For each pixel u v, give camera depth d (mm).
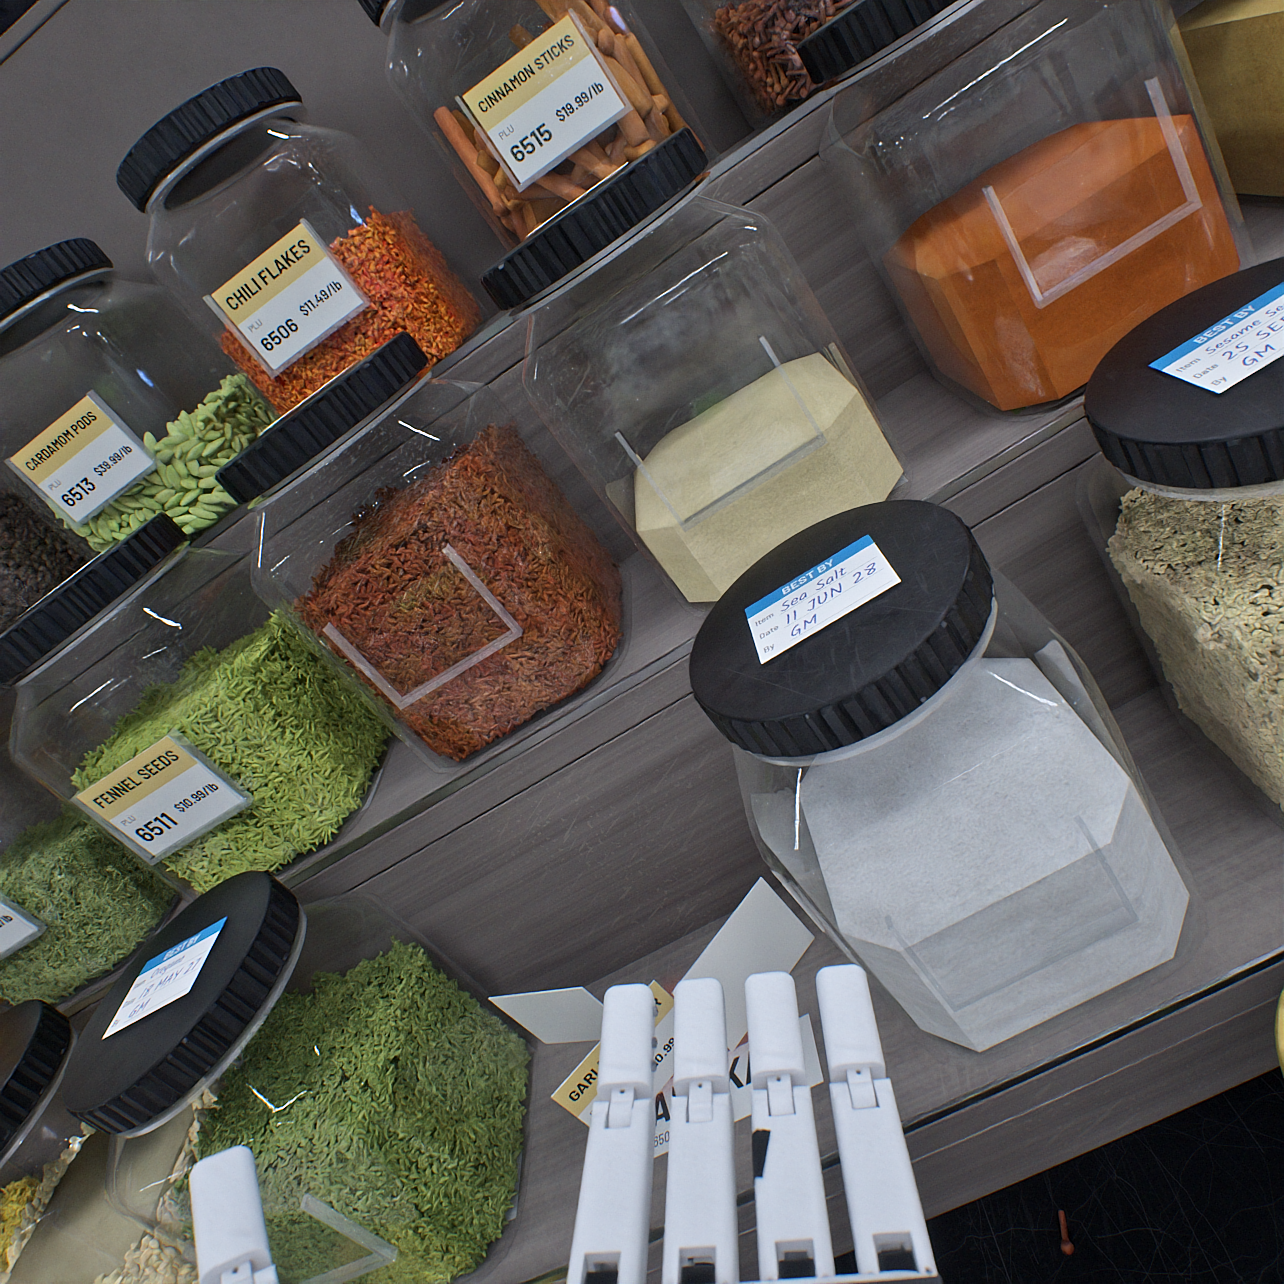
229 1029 304
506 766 379
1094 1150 310
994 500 340
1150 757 357
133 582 378
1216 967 281
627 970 434
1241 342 253
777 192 410
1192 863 313
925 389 431
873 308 436
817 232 419
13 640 357
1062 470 336
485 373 437
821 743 246
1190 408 245
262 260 415
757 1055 215
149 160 403
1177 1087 296
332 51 490
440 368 435
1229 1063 293
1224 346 256
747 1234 318
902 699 238
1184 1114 302
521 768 380
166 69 488
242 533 465
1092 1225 292
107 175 509
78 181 510
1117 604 364
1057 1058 283
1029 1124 299
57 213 516
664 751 382
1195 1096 300
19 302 432
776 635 276
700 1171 188
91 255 466
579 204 305
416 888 407
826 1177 304
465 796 385
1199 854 314
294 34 486
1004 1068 295
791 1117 198
